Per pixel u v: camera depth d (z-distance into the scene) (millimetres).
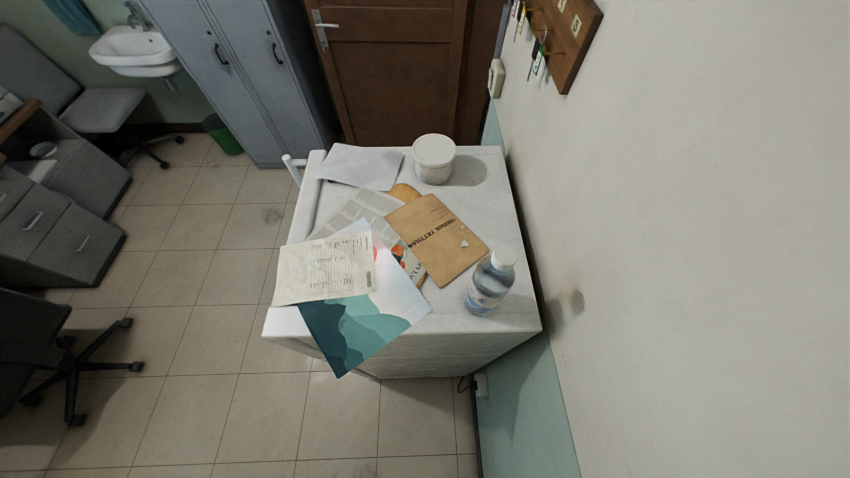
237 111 1879
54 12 1705
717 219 250
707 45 255
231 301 1790
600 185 411
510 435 867
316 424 1468
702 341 265
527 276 605
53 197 1594
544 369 612
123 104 2032
